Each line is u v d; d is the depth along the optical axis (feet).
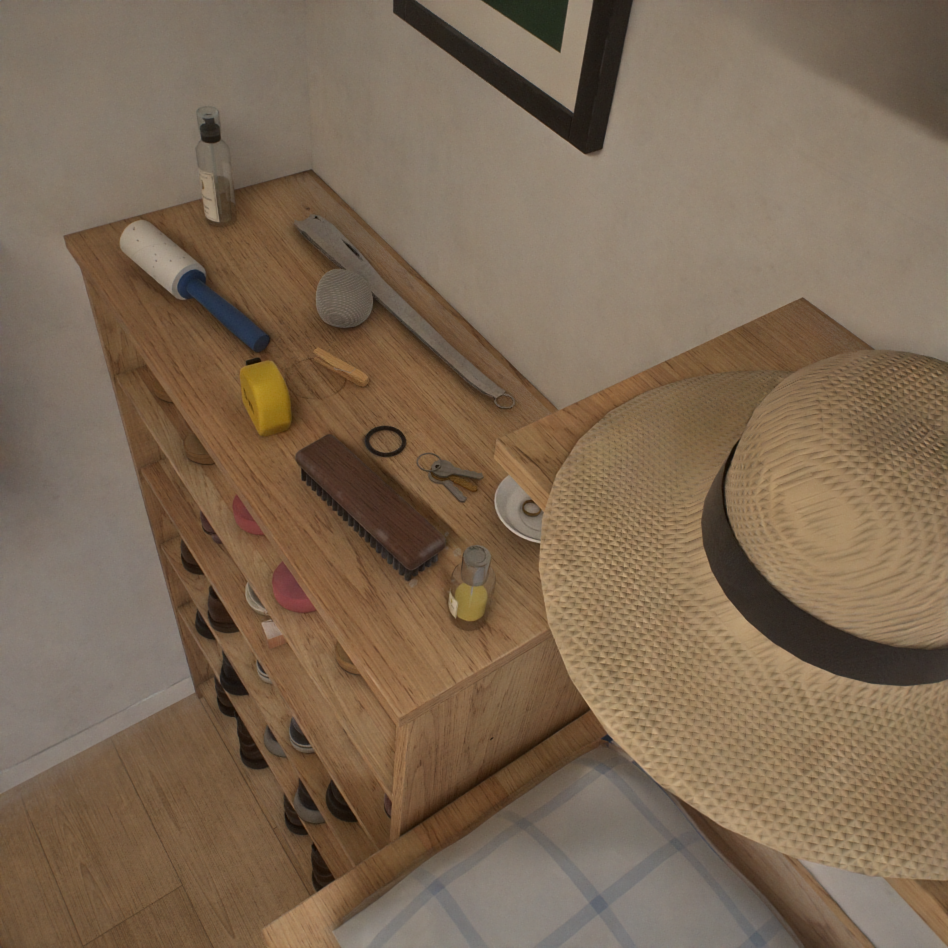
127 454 4.893
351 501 2.907
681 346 2.799
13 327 4.027
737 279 2.515
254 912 5.834
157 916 5.765
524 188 3.131
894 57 1.929
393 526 2.855
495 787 3.390
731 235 2.472
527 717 3.257
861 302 2.223
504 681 2.884
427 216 3.722
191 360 3.448
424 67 3.335
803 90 2.131
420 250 3.875
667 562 1.675
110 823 6.110
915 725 1.498
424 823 3.277
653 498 1.779
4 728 5.754
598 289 3.017
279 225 4.071
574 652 1.567
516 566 2.962
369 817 3.799
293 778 5.220
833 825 1.389
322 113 4.117
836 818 1.395
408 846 3.219
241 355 3.493
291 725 4.547
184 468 4.083
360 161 4.002
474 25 2.926
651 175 2.627
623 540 1.705
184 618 5.836
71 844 5.999
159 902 5.819
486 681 2.792
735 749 1.457
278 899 5.898
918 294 2.093
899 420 1.463
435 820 3.288
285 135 4.214
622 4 2.416
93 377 4.446
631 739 1.474
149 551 5.492
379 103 3.686
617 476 1.809
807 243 2.284
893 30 1.909
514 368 3.595
